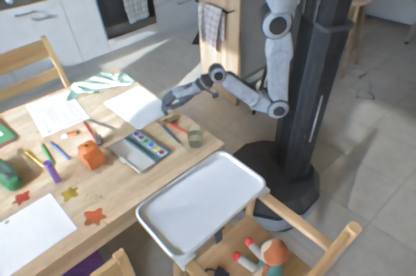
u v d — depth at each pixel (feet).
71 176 3.857
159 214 3.348
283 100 4.571
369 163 7.008
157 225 3.252
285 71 4.221
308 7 3.933
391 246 5.590
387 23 12.076
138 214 3.301
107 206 3.500
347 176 6.764
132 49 11.249
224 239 3.808
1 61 5.519
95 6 9.444
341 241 2.601
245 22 8.039
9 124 4.667
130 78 5.454
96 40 9.973
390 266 5.339
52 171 3.645
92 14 9.498
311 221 6.001
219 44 8.031
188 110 8.767
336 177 6.756
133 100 4.988
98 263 3.994
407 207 6.152
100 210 3.464
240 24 7.212
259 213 5.424
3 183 3.636
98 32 9.890
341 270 5.312
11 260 3.102
